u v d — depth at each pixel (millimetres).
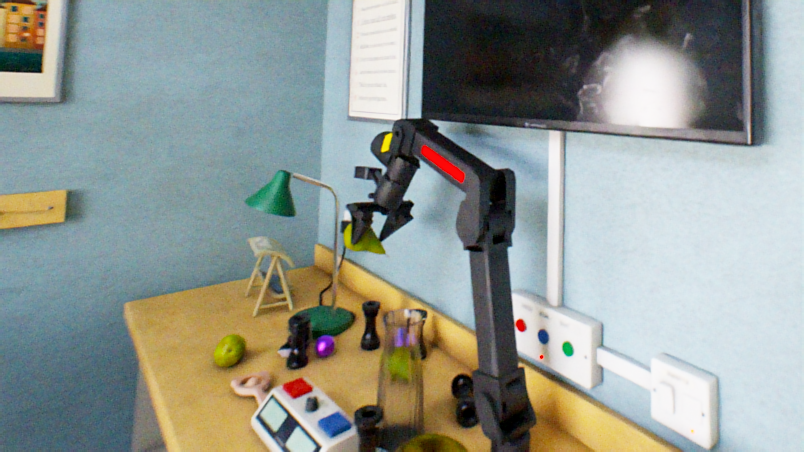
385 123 1435
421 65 1341
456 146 941
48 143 1321
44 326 1305
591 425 846
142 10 1461
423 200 1296
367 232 1051
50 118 1325
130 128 1433
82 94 1368
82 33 1373
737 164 718
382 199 1023
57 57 1327
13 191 1277
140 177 1443
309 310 1300
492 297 807
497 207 862
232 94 1605
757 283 688
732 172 722
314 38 1782
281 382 1017
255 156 1642
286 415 841
